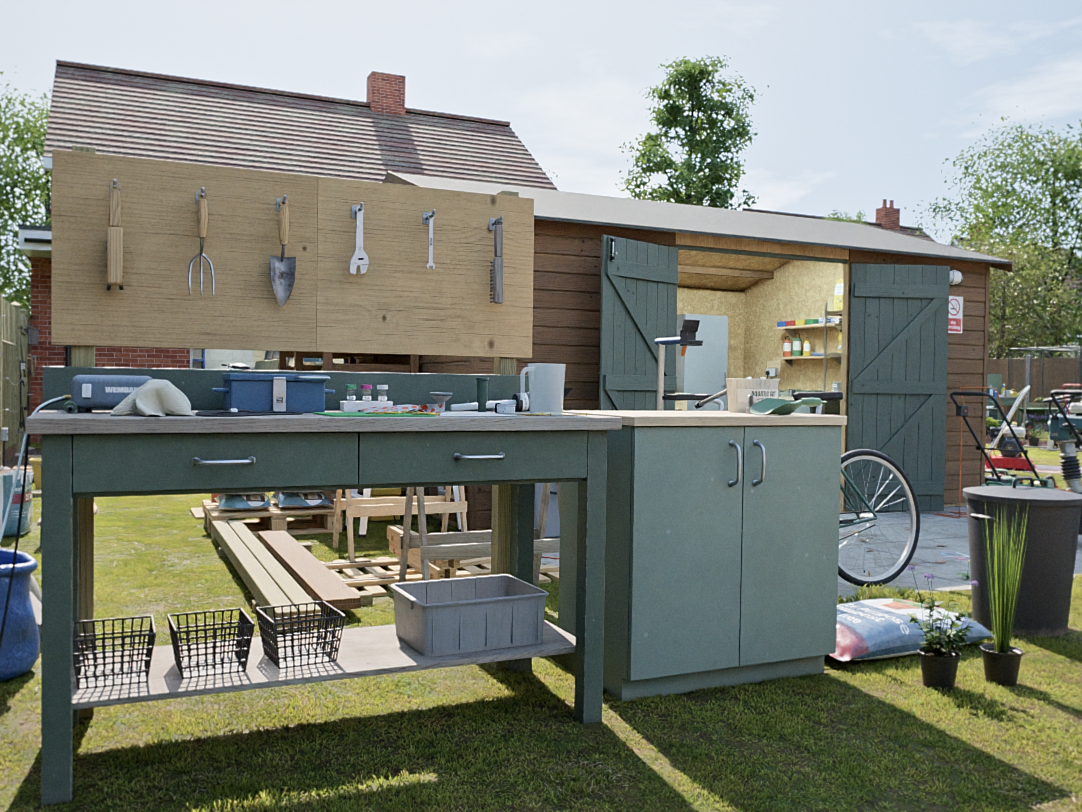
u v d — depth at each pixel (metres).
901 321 7.330
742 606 2.988
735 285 10.733
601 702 2.706
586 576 2.675
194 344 2.750
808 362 9.894
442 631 2.624
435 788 2.245
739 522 2.974
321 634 2.678
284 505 5.951
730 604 2.969
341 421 2.344
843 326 7.378
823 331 9.688
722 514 2.947
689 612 2.906
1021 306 26.171
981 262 7.908
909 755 2.476
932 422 7.371
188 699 2.832
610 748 2.511
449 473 2.497
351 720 2.672
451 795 2.202
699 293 10.638
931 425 7.369
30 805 2.115
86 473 2.137
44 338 13.771
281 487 2.337
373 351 2.971
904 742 2.573
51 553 2.112
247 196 2.800
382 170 21.443
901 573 4.963
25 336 12.498
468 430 2.484
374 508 5.184
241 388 2.575
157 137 19.755
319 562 4.564
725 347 10.296
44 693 2.114
